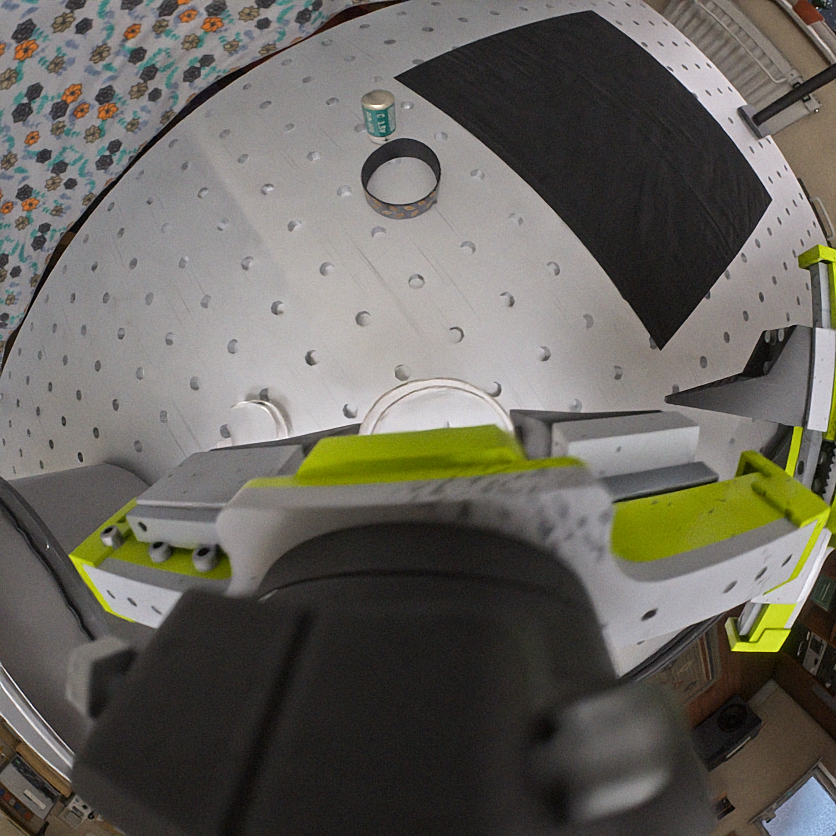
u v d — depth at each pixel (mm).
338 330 262
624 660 310
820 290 65
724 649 1206
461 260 256
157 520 59
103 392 266
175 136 231
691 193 241
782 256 247
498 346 264
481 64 225
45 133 108
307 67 224
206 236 249
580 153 240
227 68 211
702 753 1072
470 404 270
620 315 261
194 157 236
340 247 254
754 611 93
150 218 244
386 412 152
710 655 1198
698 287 255
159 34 114
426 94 232
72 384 264
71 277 248
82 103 117
